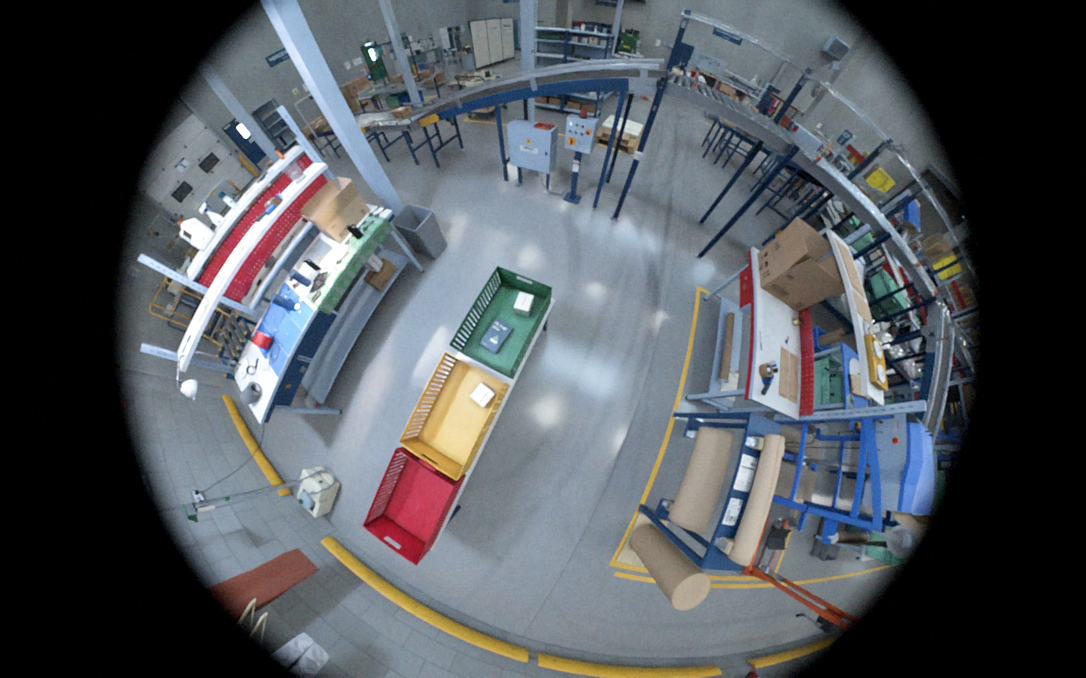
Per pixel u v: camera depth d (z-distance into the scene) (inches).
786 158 43.22
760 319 49.89
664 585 32.46
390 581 42.85
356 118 110.08
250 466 41.53
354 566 39.10
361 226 57.18
